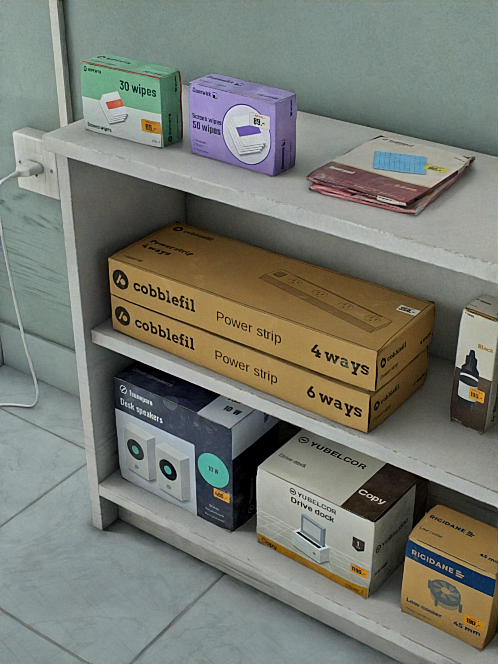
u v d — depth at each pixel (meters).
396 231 0.904
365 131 1.120
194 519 1.302
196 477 1.273
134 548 1.372
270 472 1.199
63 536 1.392
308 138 1.101
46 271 1.594
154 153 1.063
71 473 1.507
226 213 1.299
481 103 1.057
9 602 1.288
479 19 1.021
